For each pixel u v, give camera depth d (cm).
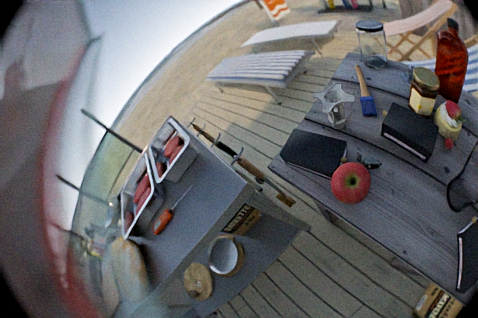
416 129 17.4
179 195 46.8
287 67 140.8
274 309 77.2
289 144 32.8
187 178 48.6
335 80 38.9
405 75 24.5
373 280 56.4
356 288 58.6
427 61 38.0
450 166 12.2
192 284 97.2
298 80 179.2
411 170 18.6
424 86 14.5
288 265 91.8
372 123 27.5
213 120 239.0
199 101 313.9
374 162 23.2
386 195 20.3
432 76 12.8
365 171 19.9
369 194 22.4
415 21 40.0
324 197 27.3
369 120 28.3
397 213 17.6
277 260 97.9
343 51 160.3
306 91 164.0
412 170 18.4
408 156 19.9
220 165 42.9
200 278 97.2
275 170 36.4
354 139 28.7
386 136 23.8
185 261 34.6
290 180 33.1
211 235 35.8
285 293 82.3
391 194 19.7
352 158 27.4
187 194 44.8
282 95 181.1
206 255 107.6
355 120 30.4
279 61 155.4
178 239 38.0
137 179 68.0
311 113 38.5
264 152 154.1
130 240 44.4
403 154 20.8
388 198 19.8
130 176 66.1
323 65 168.1
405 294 34.0
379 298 44.9
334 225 89.5
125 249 39.0
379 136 25.5
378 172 22.9
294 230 85.4
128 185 66.2
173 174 47.6
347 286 62.8
